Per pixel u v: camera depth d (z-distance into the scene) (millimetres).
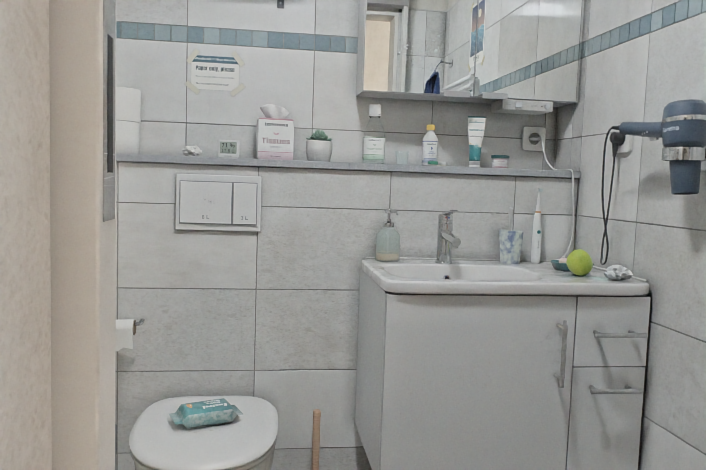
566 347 1563
